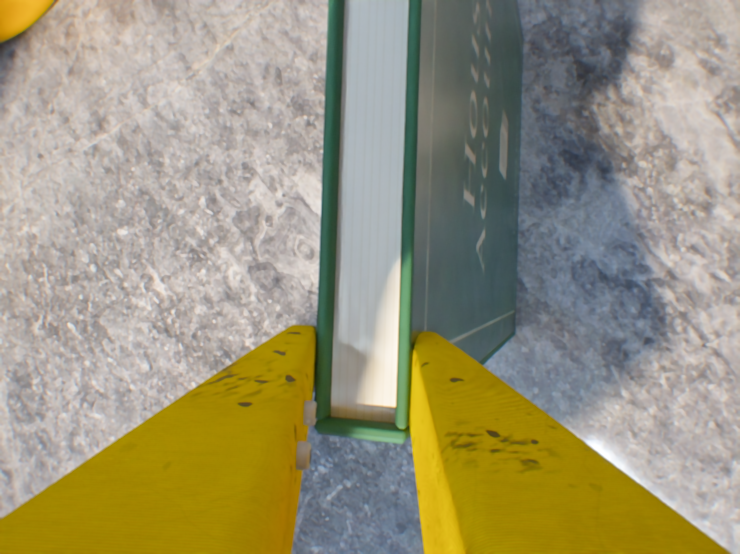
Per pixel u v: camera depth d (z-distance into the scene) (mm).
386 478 329
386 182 102
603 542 52
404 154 99
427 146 106
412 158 98
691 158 288
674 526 55
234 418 70
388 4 103
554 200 307
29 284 408
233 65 365
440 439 70
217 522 52
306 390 85
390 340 101
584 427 299
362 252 103
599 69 302
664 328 290
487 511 56
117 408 383
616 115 299
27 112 412
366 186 103
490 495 58
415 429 90
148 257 380
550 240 307
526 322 309
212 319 364
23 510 52
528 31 313
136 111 385
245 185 360
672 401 288
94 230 393
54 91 406
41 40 411
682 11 291
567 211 305
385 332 102
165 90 379
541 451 67
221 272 363
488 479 60
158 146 380
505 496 58
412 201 98
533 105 311
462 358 93
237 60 364
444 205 122
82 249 395
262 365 86
